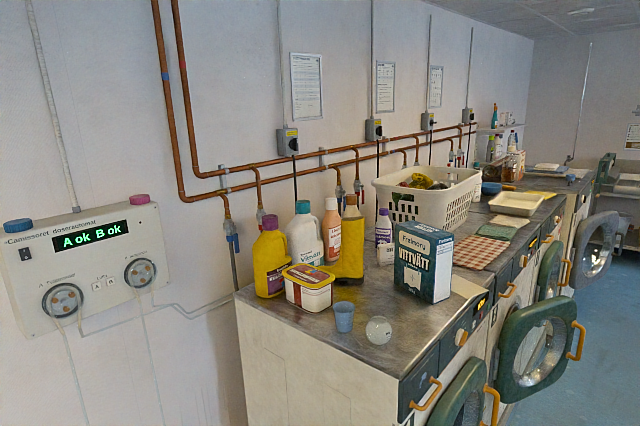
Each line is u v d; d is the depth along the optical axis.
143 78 1.251
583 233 2.560
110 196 1.234
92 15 1.114
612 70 4.226
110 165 1.218
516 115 4.588
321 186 2.033
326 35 1.871
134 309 1.358
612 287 3.568
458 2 2.577
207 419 1.699
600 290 3.523
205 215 1.517
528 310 1.598
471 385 1.237
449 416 1.108
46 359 1.171
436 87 2.860
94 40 1.128
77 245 1.074
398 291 1.297
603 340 2.821
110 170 1.221
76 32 1.091
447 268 1.196
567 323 1.722
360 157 2.199
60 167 1.116
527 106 4.856
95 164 1.185
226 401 1.768
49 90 1.050
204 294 1.576
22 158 1.045
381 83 2.299
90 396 1.291
